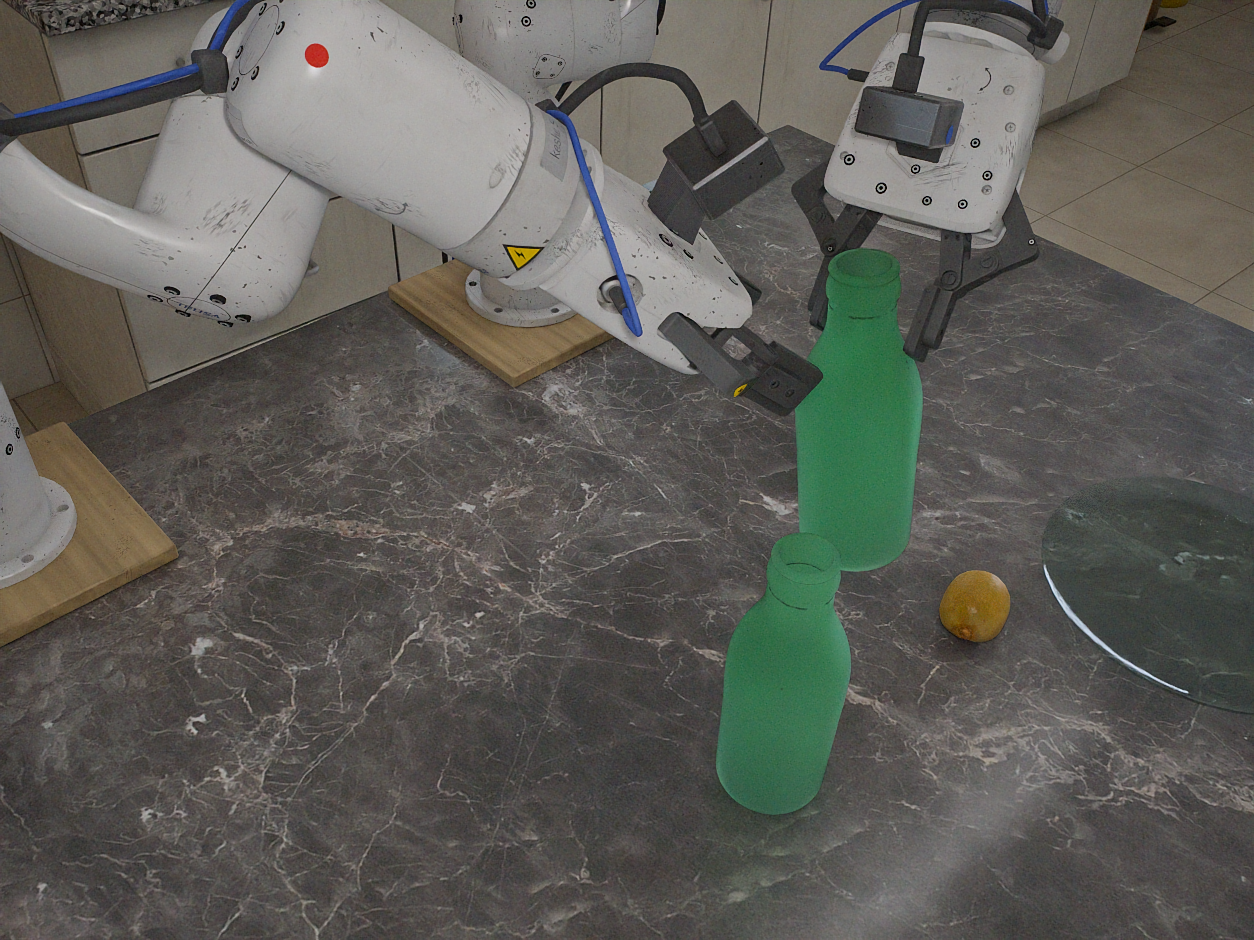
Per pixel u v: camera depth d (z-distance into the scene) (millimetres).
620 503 962
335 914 683
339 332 1132
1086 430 1060
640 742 783
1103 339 1174
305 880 698
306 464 984
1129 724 810
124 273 475
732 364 532
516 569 900
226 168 476
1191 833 746
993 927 692
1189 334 1187
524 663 830
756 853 723
